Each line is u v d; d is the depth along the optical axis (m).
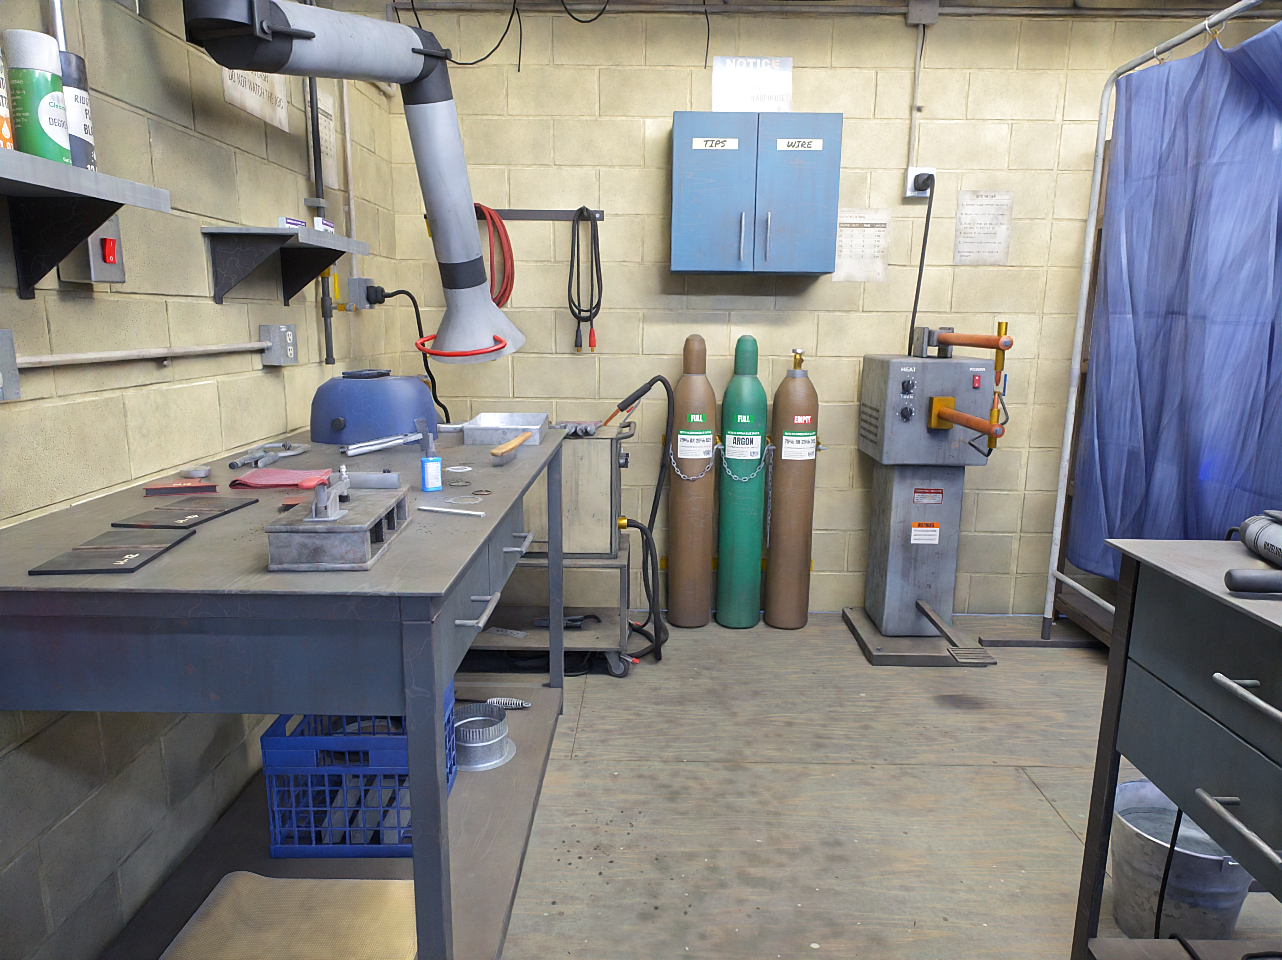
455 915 1.587
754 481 3.204
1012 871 1.876
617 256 3.244
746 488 3.201
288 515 1.112
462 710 2.219
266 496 1.511
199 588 1.002
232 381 1.998
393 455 1.968
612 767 2.291
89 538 1.218
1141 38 3.074
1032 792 2.192
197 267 1.839
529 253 3.245
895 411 2.911
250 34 1.560
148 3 1.649
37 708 1.109
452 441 2.198
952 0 3.055
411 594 0.999
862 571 3.484
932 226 3.211
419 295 3.280
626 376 3.334
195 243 1.831
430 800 1.075
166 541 1.183
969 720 2.584
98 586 1.005
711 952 1.626
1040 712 2.642
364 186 2.884
